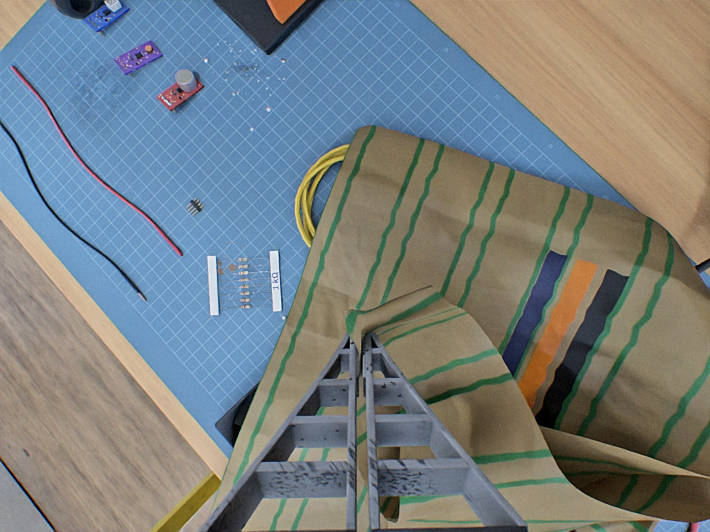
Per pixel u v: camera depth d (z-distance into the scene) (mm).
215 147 291
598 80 261
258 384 266
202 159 292
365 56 279
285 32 277
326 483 111
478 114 268
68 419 1176
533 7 268
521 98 267
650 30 258
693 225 252
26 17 316
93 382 1170
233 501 101
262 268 283
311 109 283
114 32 304
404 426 122
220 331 286
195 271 289
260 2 278
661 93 256
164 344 291
